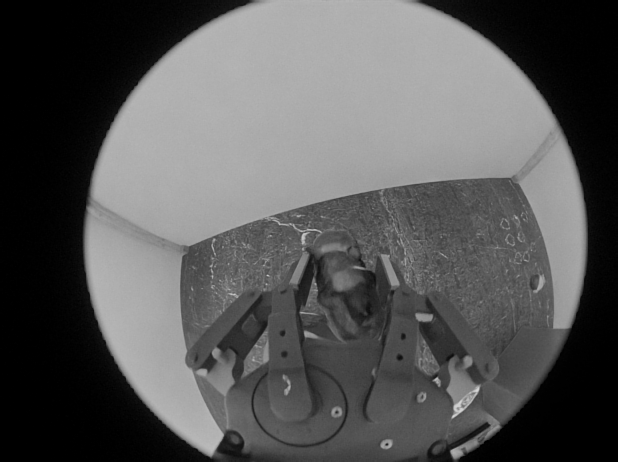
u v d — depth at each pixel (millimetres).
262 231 451
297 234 427
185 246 478
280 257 411
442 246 352
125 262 162
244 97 129
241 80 101
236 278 410
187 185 234
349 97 171
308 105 176
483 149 258
